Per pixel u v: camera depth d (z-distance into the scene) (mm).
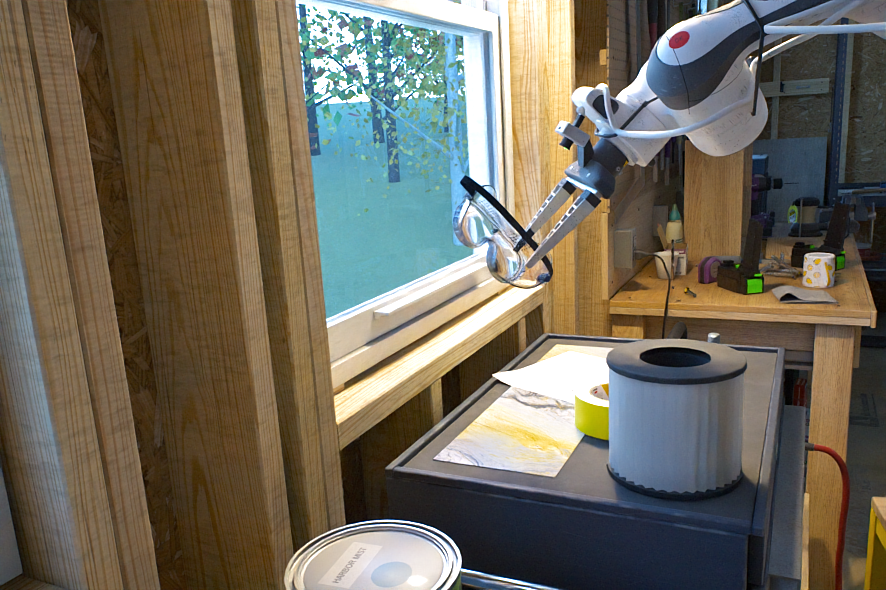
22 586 627
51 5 562
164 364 839
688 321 2104
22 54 544
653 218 2680
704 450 862
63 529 607
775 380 1215
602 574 887
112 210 791
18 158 545
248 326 780
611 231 2127
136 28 746
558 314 1918
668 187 2951
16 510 629
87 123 759
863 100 4780
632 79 2247
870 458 3093
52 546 619
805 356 2039
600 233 2233
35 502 615
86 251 600
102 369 619
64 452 591
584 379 1296
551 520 900
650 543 851
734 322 2051
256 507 829
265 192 812
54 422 583
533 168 1603
